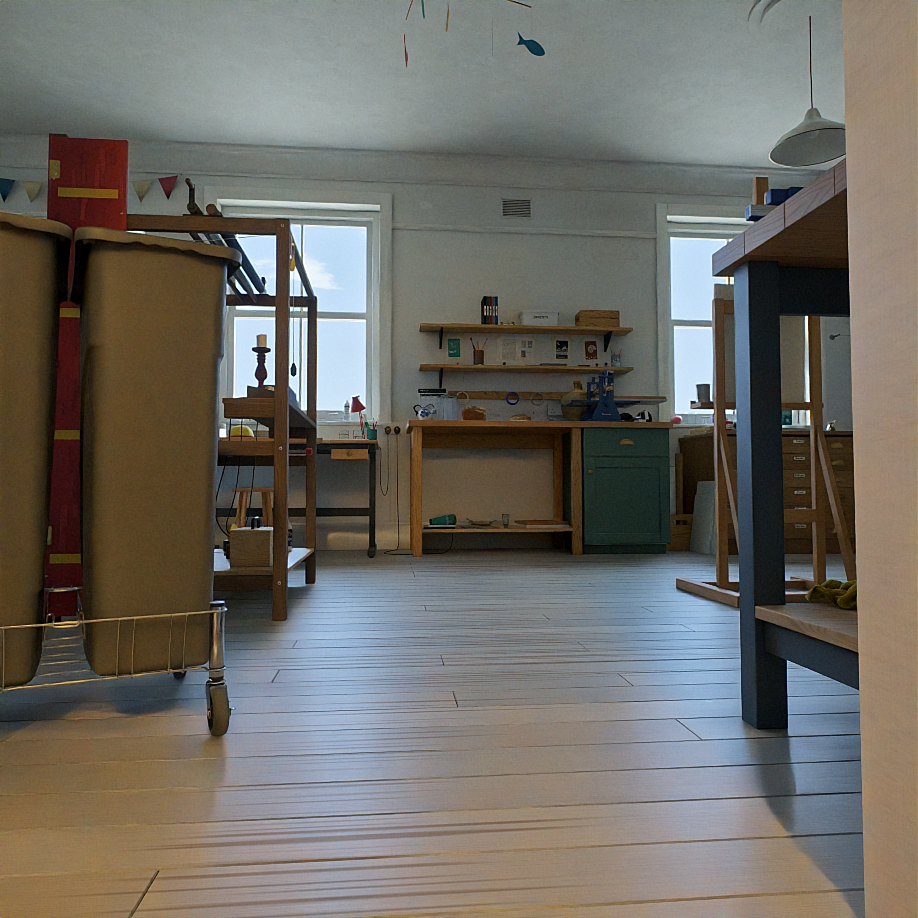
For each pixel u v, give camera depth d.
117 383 1.271
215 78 4.502
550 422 4.940
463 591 3.173
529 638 2.155
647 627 2.324
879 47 0.713
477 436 5.482
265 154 5.417
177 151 5.361
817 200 1.109
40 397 1.222
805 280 1.403
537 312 5.510
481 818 0.969
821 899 0.776
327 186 5.567
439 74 4.463
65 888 0.799
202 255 1.340
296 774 1.122
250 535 2.594
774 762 1.167
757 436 1.349
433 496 5.545
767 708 1.328
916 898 0.660
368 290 5.751
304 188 5.549
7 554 1.190
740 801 1.021
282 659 1.890
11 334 1.195
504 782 1.089
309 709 1.455
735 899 0.776
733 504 2.878
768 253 1.325
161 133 5.191
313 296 3.433
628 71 4.434
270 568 2.543
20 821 0.962
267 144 5.358
